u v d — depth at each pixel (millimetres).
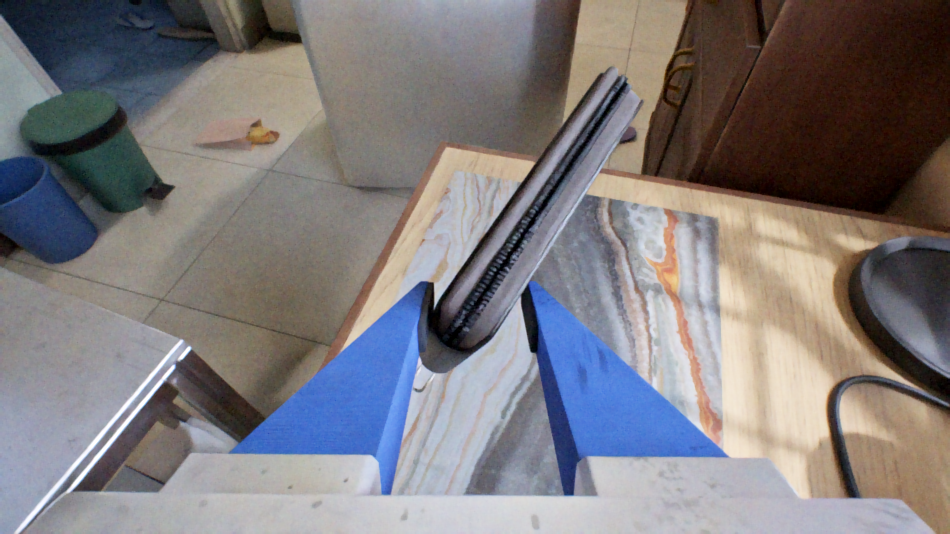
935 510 341
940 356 397
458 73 1279
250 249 1503
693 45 1080
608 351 111
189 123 1930
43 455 429
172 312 1363
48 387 470
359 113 1375
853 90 640
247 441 81
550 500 54
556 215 143
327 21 1167
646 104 1928
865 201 760
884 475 357
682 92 1086
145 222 1589
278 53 2260
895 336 402
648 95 1967
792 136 713
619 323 442
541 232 141
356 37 1195
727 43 752
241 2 2184
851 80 631
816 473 359
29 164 1408
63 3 2667
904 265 456
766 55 638
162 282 1431
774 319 441
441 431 384
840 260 482
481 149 606
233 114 1960
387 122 1394
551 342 116
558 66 1317
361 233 1533
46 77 1506
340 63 1254
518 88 1342
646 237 506
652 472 71
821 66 629
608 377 100
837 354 418
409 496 55
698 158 790
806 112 680
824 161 729
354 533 50
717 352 421
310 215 1589
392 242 513
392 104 1346
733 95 693
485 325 130
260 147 1821
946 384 384
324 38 1203
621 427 84
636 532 50
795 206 530
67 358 490
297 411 89
